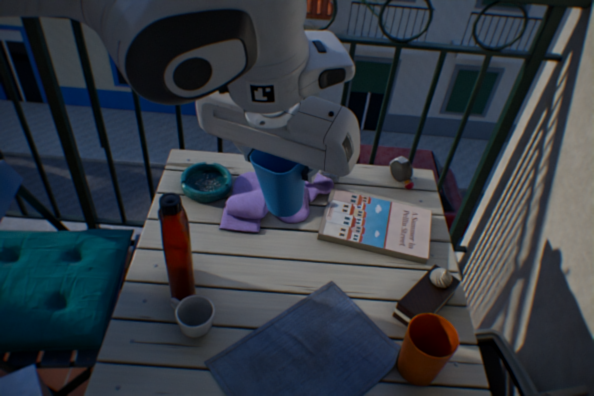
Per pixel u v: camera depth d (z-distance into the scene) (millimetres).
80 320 1016
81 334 995
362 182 1086
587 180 1044
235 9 387
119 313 802
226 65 404
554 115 1194
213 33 379
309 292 861
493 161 1399
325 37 521
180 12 371
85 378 1043
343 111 532
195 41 374
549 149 1204
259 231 957
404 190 1077
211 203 1003
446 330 731
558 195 1148
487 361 1282
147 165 1468
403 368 743
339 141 516
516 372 1174
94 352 1023
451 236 1623
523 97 1252
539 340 1179
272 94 476
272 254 917
